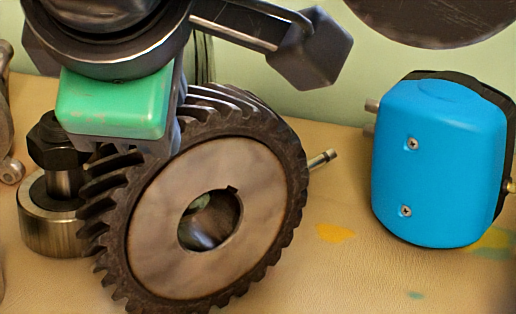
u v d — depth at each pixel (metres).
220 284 0.597
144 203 0.539
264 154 0.566
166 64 0.346
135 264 0.556
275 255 0.612
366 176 0.725
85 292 0.624
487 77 0.738
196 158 0.543
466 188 0.618
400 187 0.636
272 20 0.334
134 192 0.535
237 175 0.563
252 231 0.590
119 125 0.345
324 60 0.329
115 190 0.528
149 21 0.329
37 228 0.638
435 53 0.740
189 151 0.538
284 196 0.590
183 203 0.553
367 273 0.641
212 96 0.553
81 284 0.630
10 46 0.704
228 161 0.555
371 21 0.244
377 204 0.659
